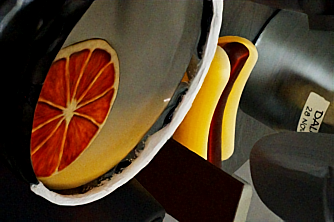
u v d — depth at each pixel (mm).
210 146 624
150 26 237
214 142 623
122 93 244
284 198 167
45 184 233
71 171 242
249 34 674
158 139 269
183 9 249
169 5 240
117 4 215
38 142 217
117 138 257
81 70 217
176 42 257
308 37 672
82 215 353
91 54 216
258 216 1114
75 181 248
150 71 252
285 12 694
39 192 217
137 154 268
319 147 163
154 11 234
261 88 686
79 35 208
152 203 386
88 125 236
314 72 657
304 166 160
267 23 692
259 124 822
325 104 650
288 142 170
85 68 218
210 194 502
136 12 226
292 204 165
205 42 265
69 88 216
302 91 662
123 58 233
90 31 211
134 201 374
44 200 351
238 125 769
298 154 164
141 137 271
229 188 487
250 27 667
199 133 597
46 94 208
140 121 265
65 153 233
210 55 265
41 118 212
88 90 225
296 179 161
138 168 263
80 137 235
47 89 207
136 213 368
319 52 662
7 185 350
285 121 687
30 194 351
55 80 208
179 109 271
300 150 165
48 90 208
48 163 227
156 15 237
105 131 247
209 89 564
